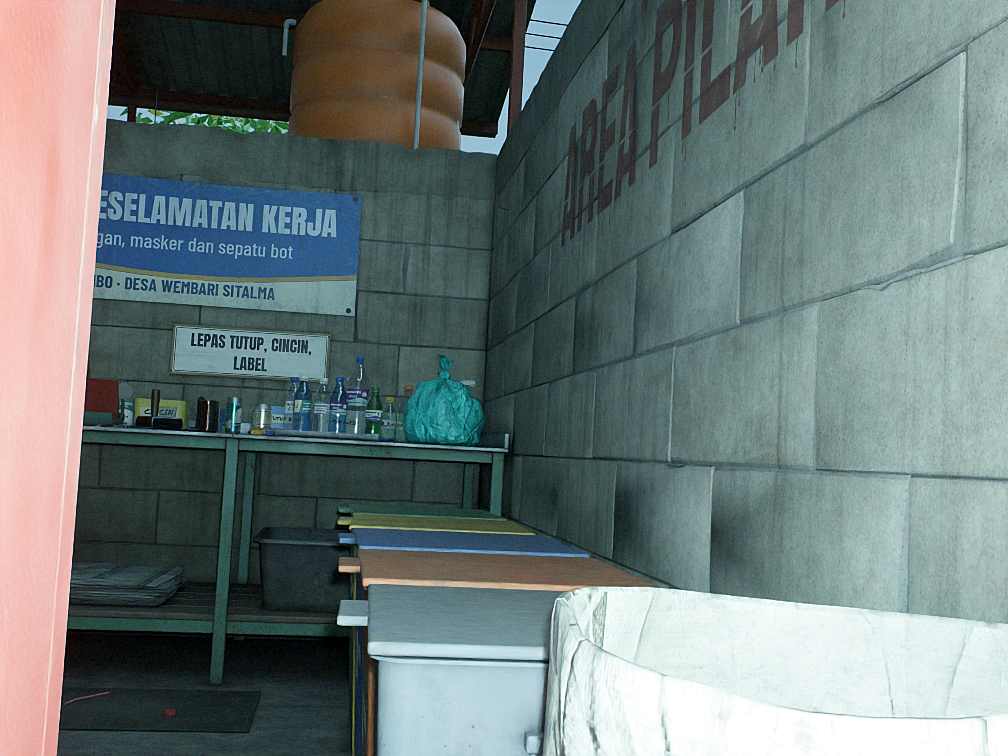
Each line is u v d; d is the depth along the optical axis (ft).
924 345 3.749
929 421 3.686
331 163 15.107
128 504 14.466
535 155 12.148
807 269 4.735
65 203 0.899
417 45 16.306
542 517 10.434
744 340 5.439
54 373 0.898
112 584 11.980
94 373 14.497
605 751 1.968
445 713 3.202
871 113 4.234
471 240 15.339
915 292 3.830
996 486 3.290
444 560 5.616
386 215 15.187
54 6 0.831
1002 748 1.651
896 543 3.845
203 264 14.751
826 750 1.660
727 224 5.784
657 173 7.202
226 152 14.914
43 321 0.856
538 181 11.846
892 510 3.887
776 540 4.885
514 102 15.703
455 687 3.206
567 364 9.717
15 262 0.775
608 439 8.044
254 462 14.553
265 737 9.754
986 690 2.732
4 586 0.797
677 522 6.307
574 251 9.690
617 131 8.392
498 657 3.192
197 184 14.795
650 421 6.988
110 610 11.706
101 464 14.452
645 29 7.748
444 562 5.515
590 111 9.346
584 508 8.682
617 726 1.943
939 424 3.624
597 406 8.452
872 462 4.062
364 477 14.937
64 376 0.931
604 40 9.037
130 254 14.632
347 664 13.216
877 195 4.143
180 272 14.706
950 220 3.626
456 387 12.699
